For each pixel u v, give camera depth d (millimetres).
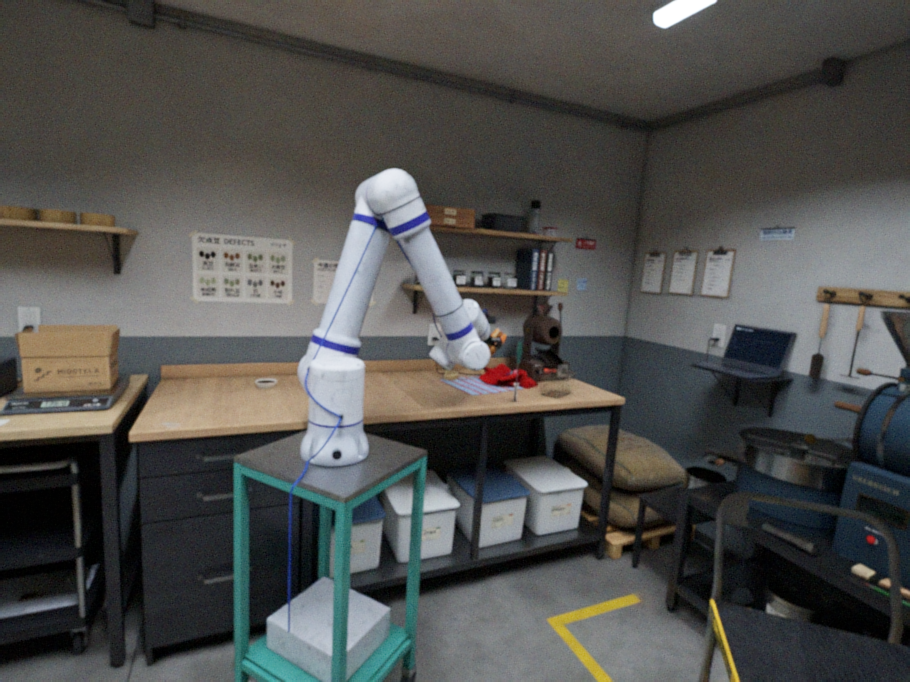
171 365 2140
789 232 2239
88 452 1778
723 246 2547
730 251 2506
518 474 2484
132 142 1965
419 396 2114
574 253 2931
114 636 1626
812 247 2153
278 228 2238
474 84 2506
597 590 2215
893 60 1885
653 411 2979
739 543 2470
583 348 3077
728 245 2521
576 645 1879
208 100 2047
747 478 1873
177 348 2150
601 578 2304
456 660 1771
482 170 2601
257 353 2290
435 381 2405
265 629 1860
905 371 1571
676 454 2823
